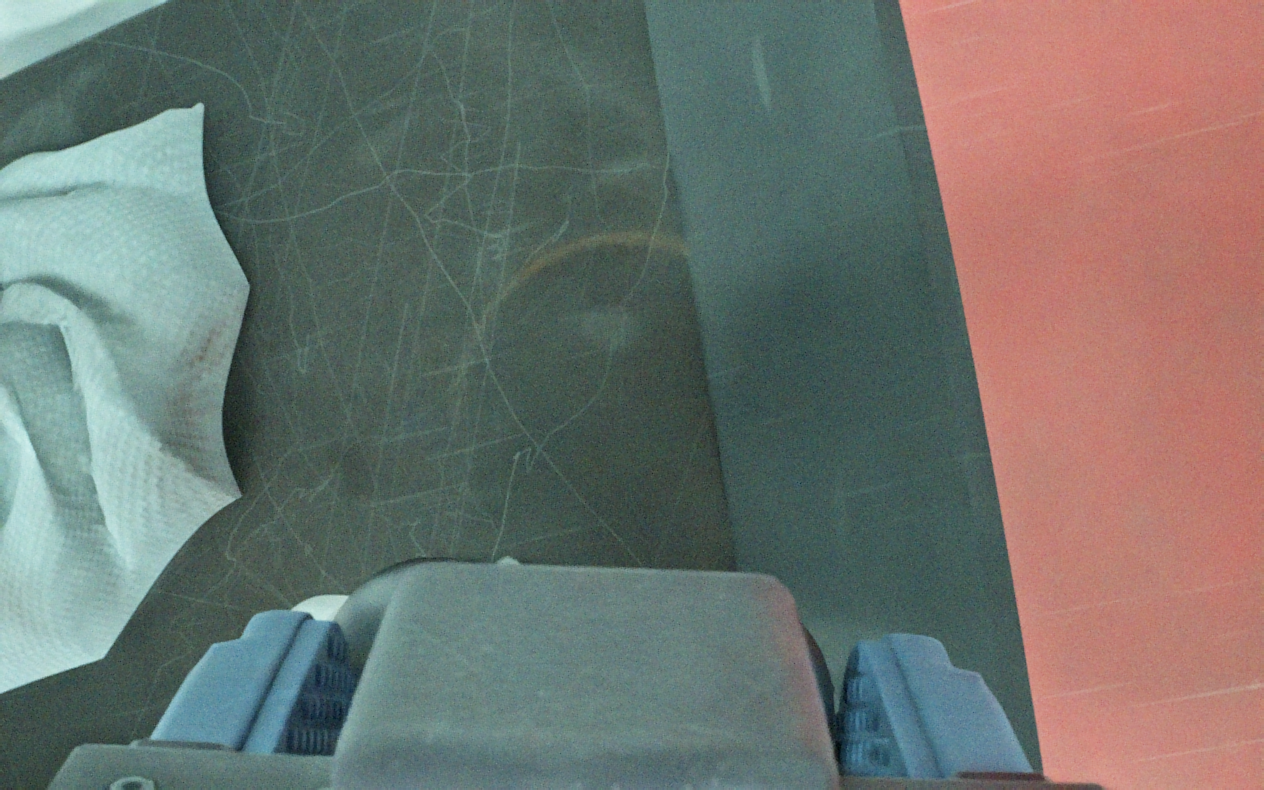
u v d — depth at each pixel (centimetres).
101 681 32.4
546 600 12.0
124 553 31.1
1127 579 24.0
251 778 13.8
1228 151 23.5
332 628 19.3
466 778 9.7
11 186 31.0
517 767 9.7
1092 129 24.4
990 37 25.1
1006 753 16.3
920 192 25.2
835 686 25.9
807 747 9.9
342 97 30.6
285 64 31.2
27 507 29.6
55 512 29.7
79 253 29.6
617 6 28.3
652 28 27.9
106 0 35.1
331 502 30.3
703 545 27.2
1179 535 23.7
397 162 30.0
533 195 28.8
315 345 30.6
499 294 29.0
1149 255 24.0
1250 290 23.4
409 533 29.5
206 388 31.0
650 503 27.7
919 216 25.2
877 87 25.5
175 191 31.3
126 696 32.1
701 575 12.6
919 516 25.2
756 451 26.8
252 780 13.8
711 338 27.2
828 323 26.0
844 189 25.9
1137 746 23.8
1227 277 23.5
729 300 27.0
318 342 30.5
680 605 12.0
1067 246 24.5
